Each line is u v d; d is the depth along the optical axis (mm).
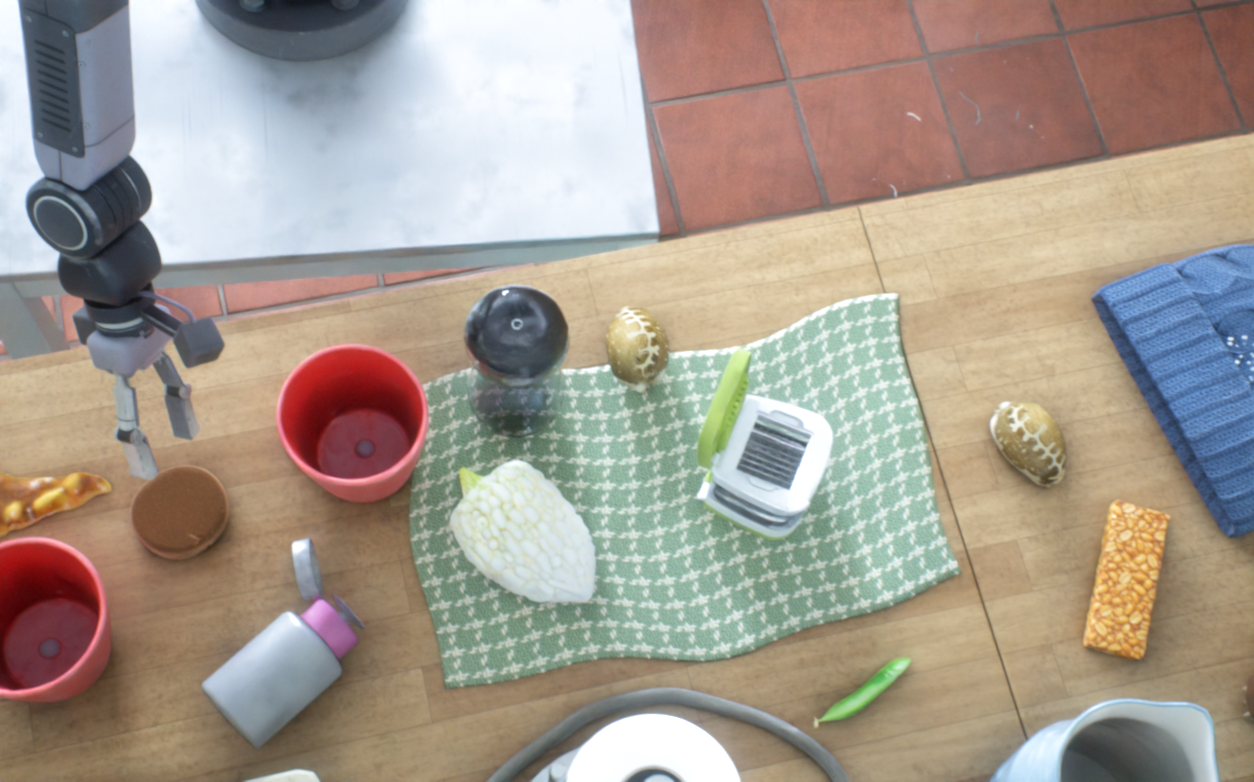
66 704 1300
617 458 1396
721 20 2613
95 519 1351
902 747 1331
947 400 1437
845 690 1344
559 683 1330
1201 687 1365
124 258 1198
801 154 2541
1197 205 1519
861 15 2633
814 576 1374
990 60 2621
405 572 1353
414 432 1358
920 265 1479
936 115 2579
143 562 1341
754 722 1322
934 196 1504
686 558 1372
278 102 1607
